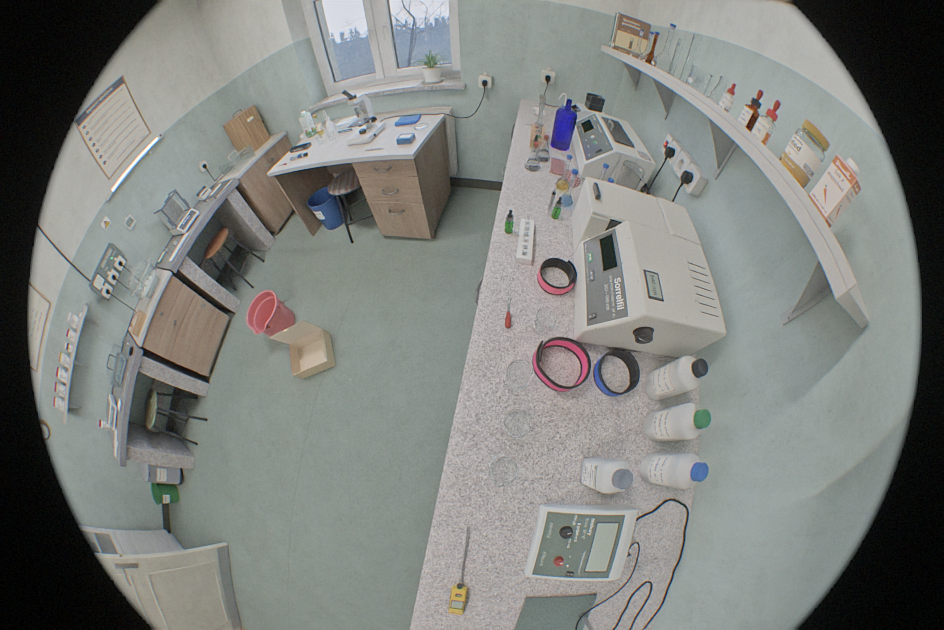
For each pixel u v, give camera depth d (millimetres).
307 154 1238
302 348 1469
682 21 258
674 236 487
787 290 238
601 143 756
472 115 1393
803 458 123
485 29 861
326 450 1197
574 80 1071
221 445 1122
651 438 440
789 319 229
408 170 1239
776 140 180
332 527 989
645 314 400
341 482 1120
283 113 1376
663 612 211
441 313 1565
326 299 1630
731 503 251
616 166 741
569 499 416
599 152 744
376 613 728
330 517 1017
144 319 691
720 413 393
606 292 491
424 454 1211
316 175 1714
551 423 490
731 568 144
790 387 206
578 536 343
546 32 814
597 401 504
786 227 225
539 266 659
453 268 1709
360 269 1731
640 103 809
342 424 1269
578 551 326
